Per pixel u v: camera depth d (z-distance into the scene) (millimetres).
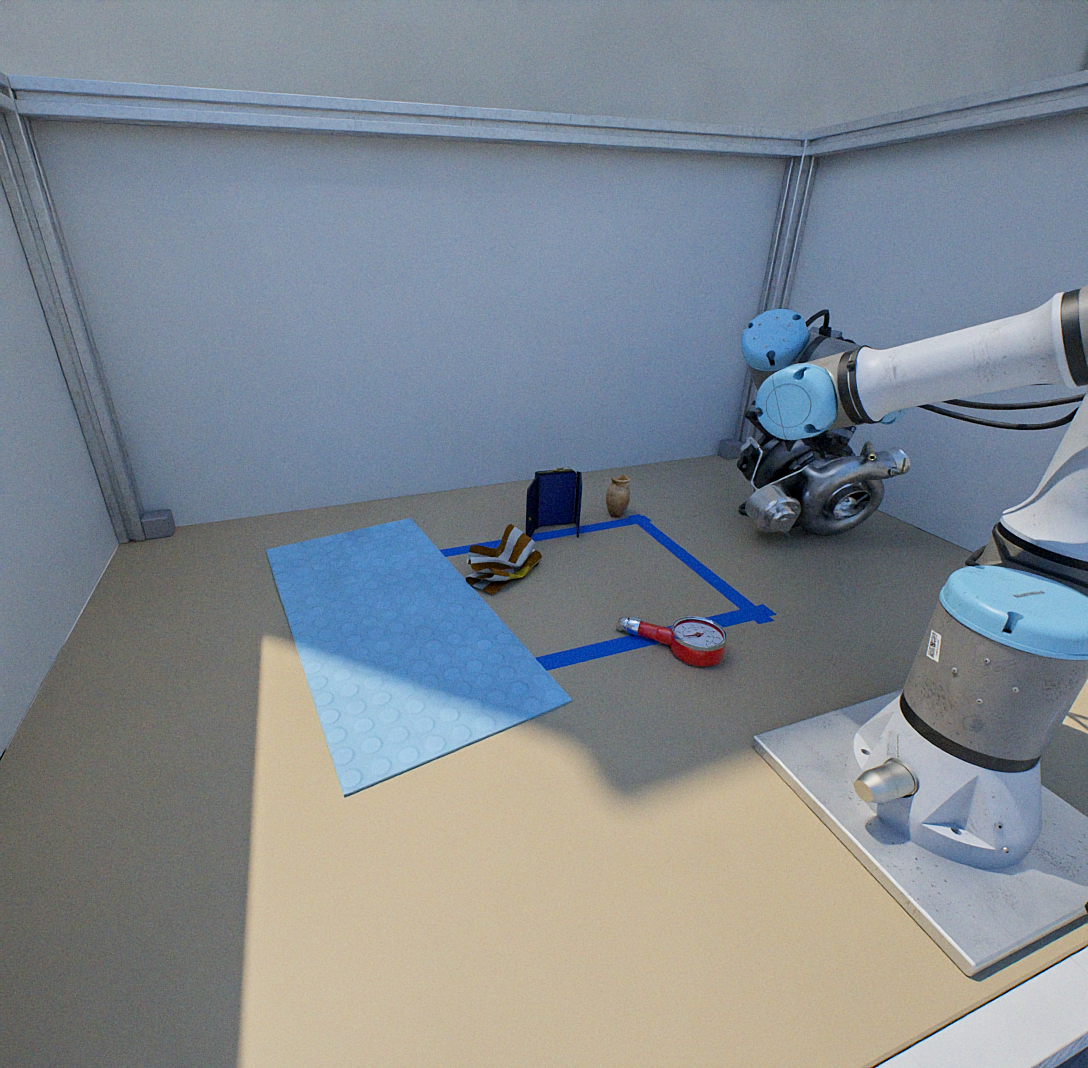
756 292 1164
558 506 961
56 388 775
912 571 837
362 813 484
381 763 527
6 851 455
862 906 414
